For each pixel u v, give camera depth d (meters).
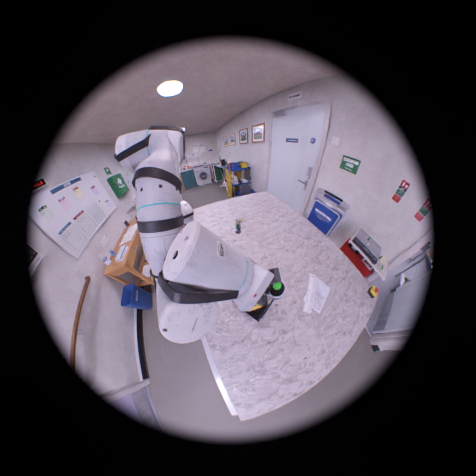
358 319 0.269
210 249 0.125
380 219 0.370
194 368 0.606
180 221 0.195
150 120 0.838
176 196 0.186
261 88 0.514
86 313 0.299
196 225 0.127
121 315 0.689
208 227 0.997
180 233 0.142
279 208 1.120
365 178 0.395
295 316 0.423
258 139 1.466
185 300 0.105
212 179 4.642
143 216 0.147
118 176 1.052
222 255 0.137
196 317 0.114
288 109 0.635
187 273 0.107
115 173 1.056
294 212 1.049
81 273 0.399
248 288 0.178
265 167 1.732
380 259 0.364
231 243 0.831
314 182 0.958
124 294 0.861
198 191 3.775
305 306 0.444
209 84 0.431
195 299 0.113
